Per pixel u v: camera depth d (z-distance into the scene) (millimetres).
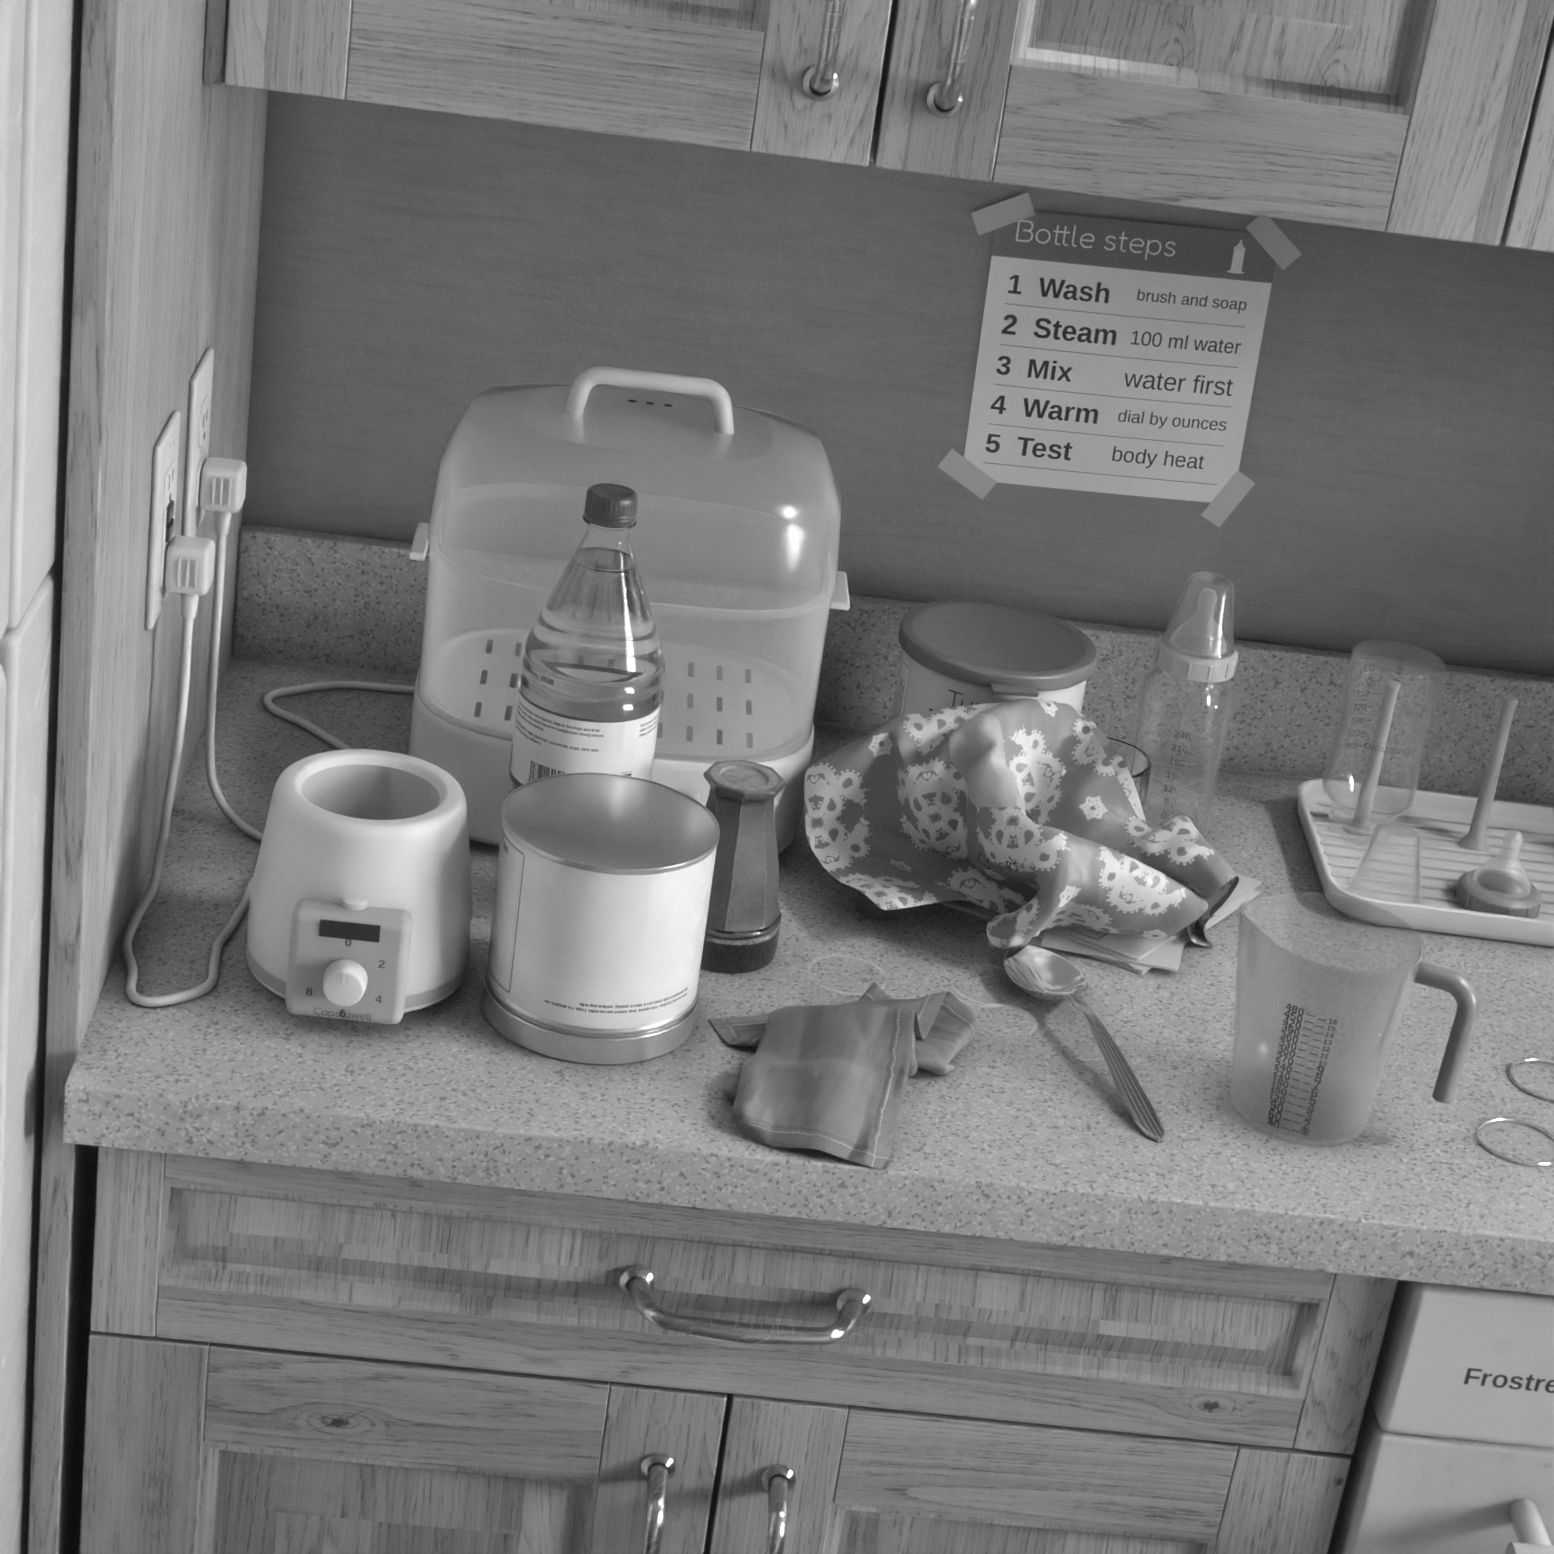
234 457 2098
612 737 1834
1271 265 2119
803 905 1968
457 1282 1759
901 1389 1787
